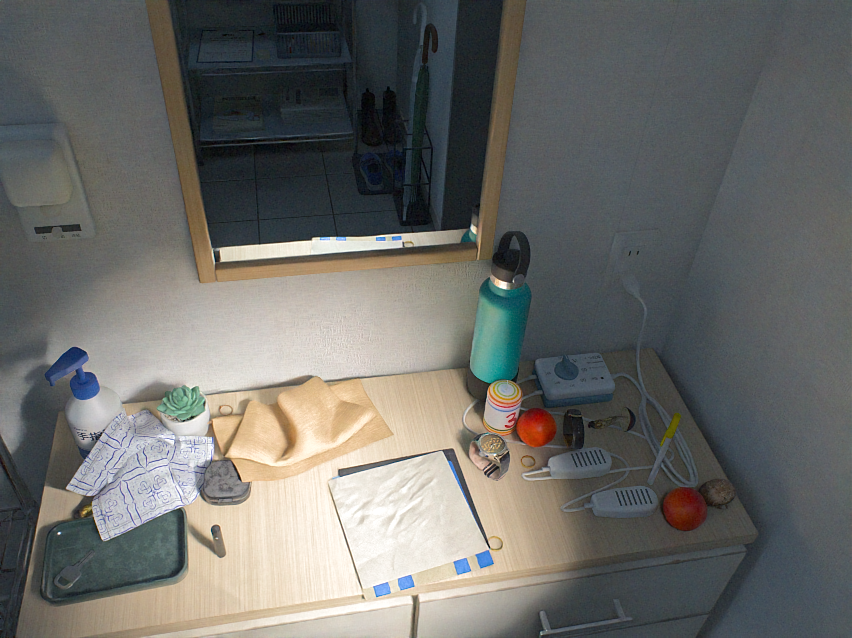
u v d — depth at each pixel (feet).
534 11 2.890
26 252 3.182
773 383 3.372
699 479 3.627
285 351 3.830
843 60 2.785
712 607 3.807
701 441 3.794
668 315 4.175
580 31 2.978
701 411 3.995
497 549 3.296
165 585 3.103
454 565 3.240
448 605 3.279
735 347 3.634
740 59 3.192
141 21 2.656
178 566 3.176
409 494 3.479
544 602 3.428
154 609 3.052
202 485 3.475
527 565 3.263
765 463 3.486
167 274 3.387
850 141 2.788
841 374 2.948
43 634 2.961
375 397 3.910
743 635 3.802
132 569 3.157
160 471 3.345
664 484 3.597
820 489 3.131
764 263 3.354
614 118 3.271
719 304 3.734
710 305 3.814
